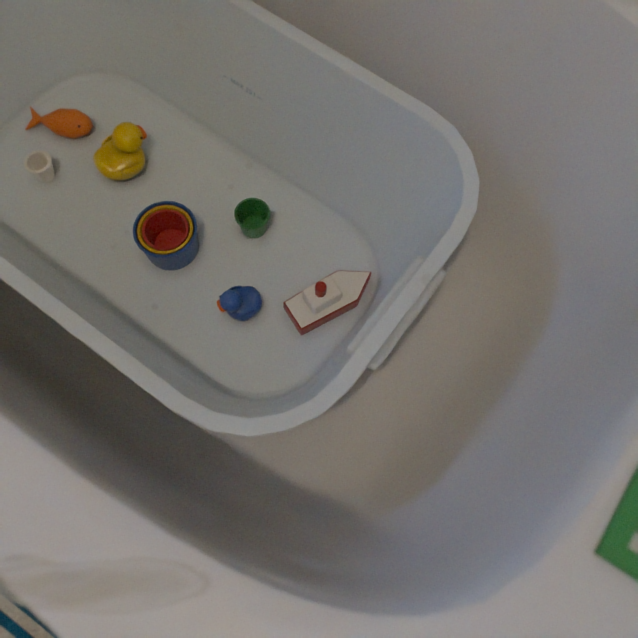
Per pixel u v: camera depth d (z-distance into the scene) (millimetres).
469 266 935
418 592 452
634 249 673
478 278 924
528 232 843
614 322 642
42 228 963
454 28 741
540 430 612
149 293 931
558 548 425
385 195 892
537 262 839
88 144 1018
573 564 418
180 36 927
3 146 1012
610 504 432
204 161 1013
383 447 841
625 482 438
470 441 742
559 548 424
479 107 795
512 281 880
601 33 618
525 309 848
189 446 846
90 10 984
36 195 983
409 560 589
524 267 861
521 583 416
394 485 786
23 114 1033
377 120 818
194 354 900
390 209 897
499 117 782
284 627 400
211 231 969
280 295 935
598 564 418
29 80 1018
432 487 728
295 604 407
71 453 479
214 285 938
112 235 962
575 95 681
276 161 985
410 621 407
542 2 643
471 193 738
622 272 683
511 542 467
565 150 734
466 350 885
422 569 536
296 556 623
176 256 901
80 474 438
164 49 966
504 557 450
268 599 406
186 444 847
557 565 418
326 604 413
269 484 829
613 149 676
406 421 853
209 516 644
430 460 778
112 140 979
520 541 457
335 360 803
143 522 424
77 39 1018
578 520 432
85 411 772
